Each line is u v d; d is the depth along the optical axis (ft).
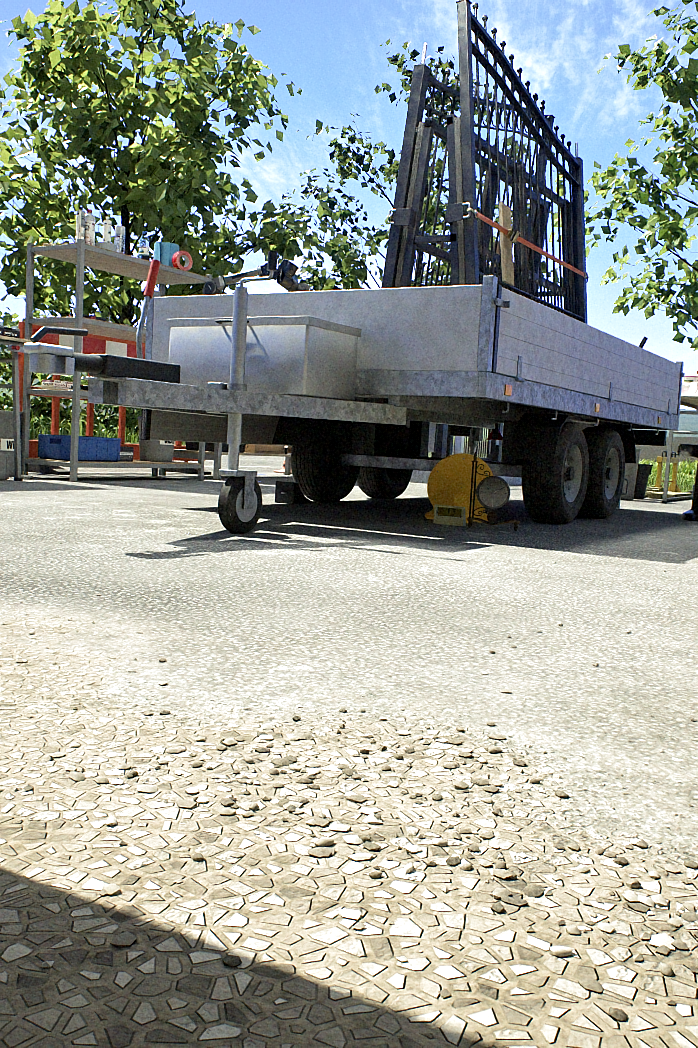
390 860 2.527
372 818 2.773
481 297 11.018
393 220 15.452
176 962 1.985
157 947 2.038
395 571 8.260
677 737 3.791
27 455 19.529
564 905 2.330
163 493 16.866
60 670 4.296
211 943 2.066
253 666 4.571
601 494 16.079
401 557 9.305
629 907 2.335
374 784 3.083
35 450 21.422
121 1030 1.750
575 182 19.295
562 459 14.197
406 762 3.313
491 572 8.551
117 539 9.488
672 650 5.512
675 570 9.495
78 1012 1.797
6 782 2.924
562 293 19.318
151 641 4.989
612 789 3.159
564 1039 1.797
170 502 14.822
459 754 3.408
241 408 10.322
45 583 6.624
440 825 2.779
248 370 11.123
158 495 16.272
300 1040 1.750
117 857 2.455
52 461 19.071
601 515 16.463
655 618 6.581
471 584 7.728
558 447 14.217
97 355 9.417
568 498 14.852
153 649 4.809
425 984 1.955
